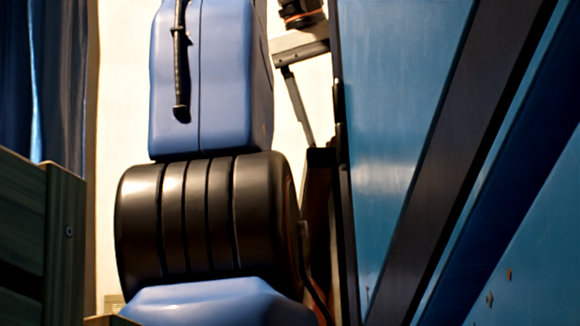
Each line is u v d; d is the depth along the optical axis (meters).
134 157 2.280
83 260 0.591
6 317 0.535
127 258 1.012
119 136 2.296
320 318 1.417
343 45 0.691
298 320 0.992
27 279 0.563
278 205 1.010
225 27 1.125
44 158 2.105
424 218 0.445
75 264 0.584
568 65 0.294
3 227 0.548
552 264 0.287
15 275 0.557
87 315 2.146
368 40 0.590
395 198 0.518
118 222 1.018
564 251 0.278
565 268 0.277
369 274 0.603
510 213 0.376
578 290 0.268
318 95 2.361
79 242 0.591
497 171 0.347
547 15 0.291
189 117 1.079
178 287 0.999
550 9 0.289
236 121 1.070
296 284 1.047
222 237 1.005
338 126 0.687
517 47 0.311
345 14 0.679
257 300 0.971
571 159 0.271
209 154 1.063
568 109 0.315
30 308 0.551
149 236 1.011
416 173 0.469
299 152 2.307
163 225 1.012
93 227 2.216
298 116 1.899
